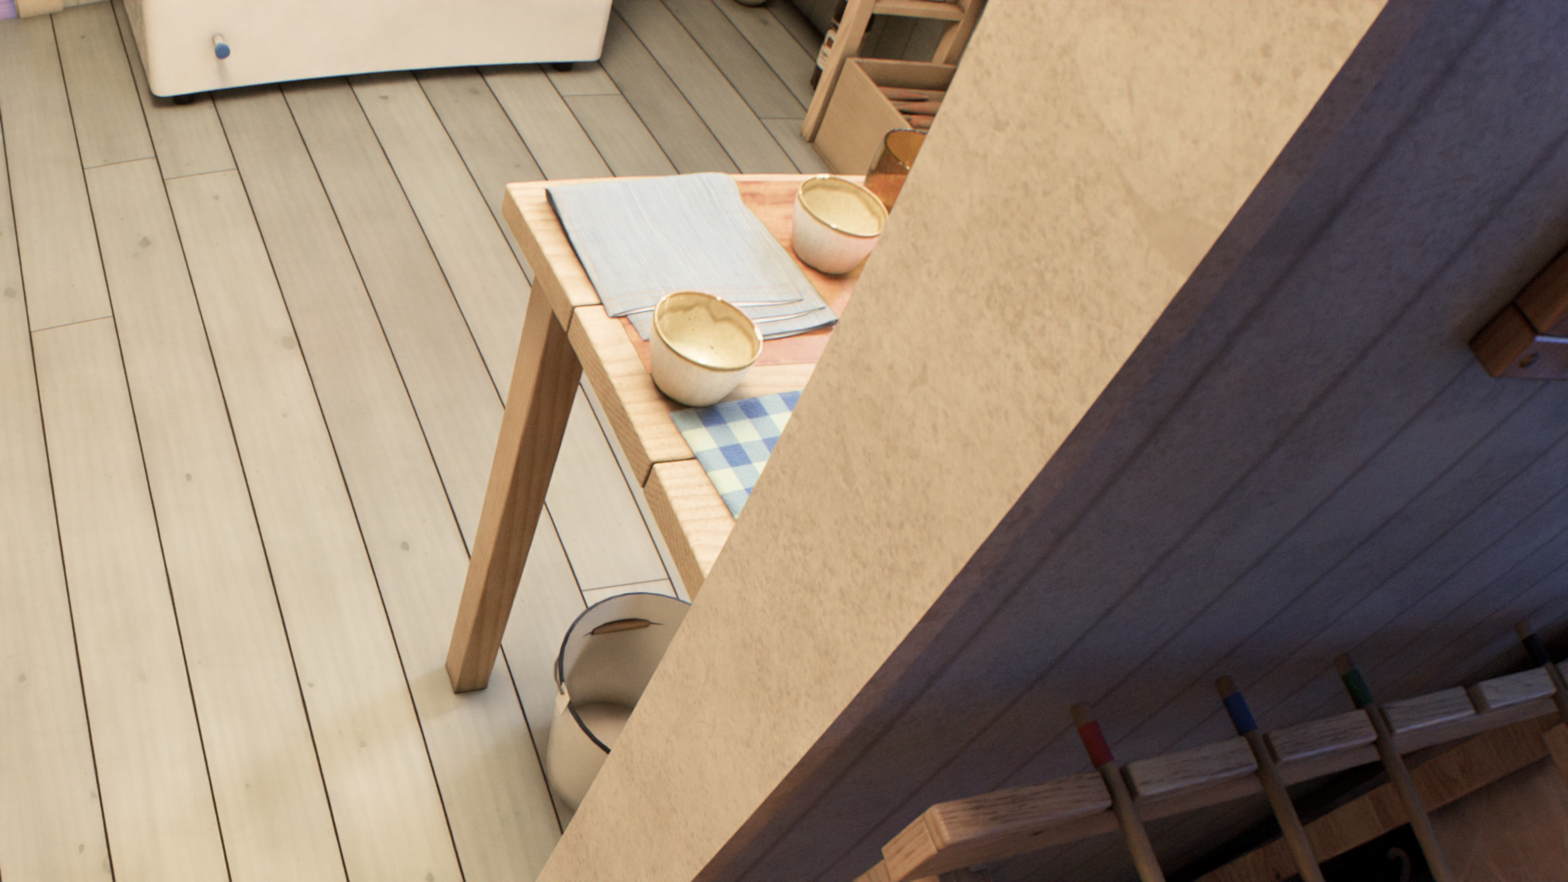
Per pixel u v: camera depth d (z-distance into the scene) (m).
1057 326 0.312
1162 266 0.259
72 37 2.262
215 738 1.596
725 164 2.025
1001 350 0.344
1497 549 0.488
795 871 0.838
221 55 1.939
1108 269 0.281
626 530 1.693
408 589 1.668
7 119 2.147
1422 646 0.637
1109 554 0.437
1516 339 0.275
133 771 1.585
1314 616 0.545
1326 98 0.186
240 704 1.613
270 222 1.974
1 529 1.742
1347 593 0.519
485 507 1.271
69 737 1.608
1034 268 0.313
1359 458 0.377
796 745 0.571
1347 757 0.534
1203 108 0.222
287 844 1.537
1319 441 0.362
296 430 1.784
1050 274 0.307
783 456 0.516
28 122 2.138
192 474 1.761
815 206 0.828
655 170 2.016
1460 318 0.284
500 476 1.192
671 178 0.858
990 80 0.299
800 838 0.758
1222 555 0.452
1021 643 0.515
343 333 1.859
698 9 2.264
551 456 1.136
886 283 0.397
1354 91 0.183
